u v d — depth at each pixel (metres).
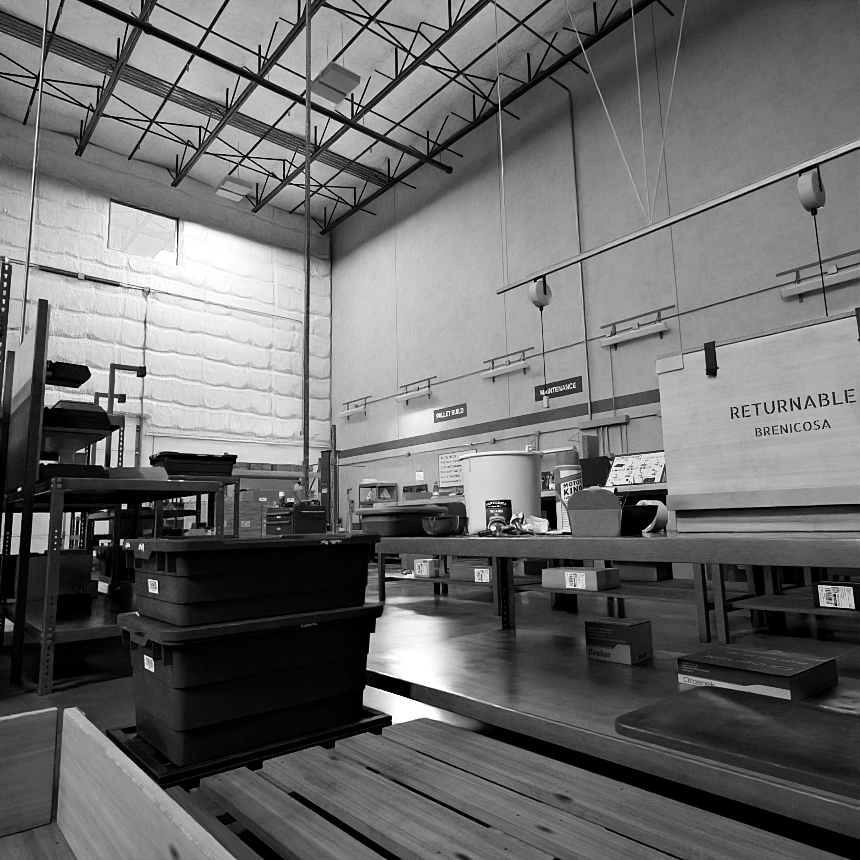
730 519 1.582
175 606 1.461
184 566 1.445
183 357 15.131
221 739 1.465
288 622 1.557
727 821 1.062
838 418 1.394
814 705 1.441
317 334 17.690
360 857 0.975
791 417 1.466
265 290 16.783
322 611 1.645
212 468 5.024
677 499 1.651
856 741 1.215
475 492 2.204
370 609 1.718
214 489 3.137
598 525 1.514
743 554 1.146
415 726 1.602
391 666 2.041
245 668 1.507
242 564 1.532
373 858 0.971
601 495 1.500
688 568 6.244
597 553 1.384
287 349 16.976
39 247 13.411
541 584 4.604
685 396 1.663
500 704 1.584
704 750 1.200
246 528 10.306
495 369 12.600
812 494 1.416
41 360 3.013
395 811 1.129
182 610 1.443
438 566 5.469
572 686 1.740
